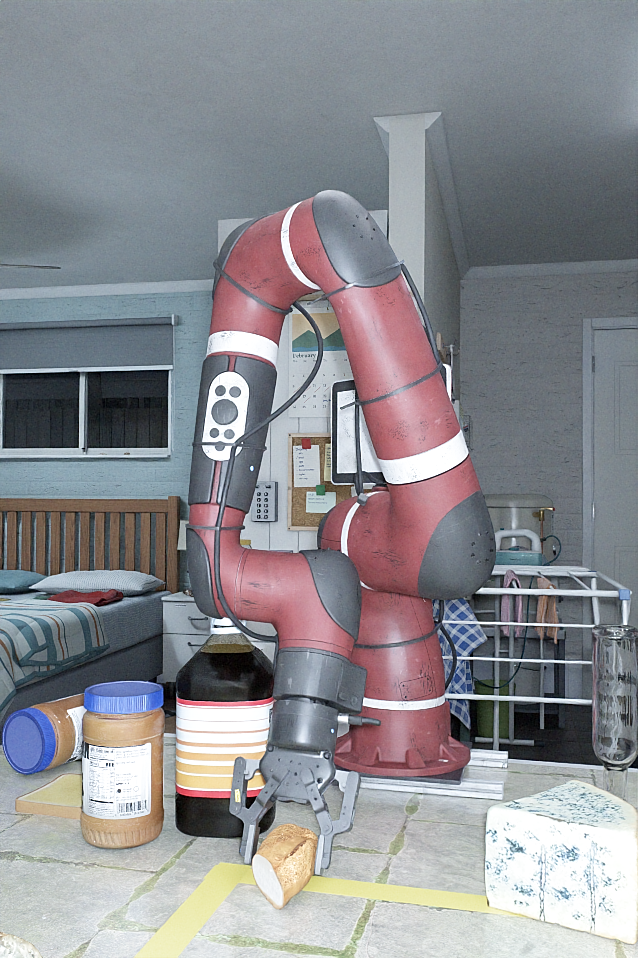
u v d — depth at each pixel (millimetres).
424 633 1279
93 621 4169
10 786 1250
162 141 3271
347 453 1383
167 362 5406
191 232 4386
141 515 5376
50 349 5568
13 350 5620
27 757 1295
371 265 999
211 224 4256
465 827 1103
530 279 4991
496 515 4525
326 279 1006
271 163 3478
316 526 3028
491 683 4350
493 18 2425
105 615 4381
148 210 4056
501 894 879
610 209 4005
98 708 1027
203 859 1001
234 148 3332
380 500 1182
